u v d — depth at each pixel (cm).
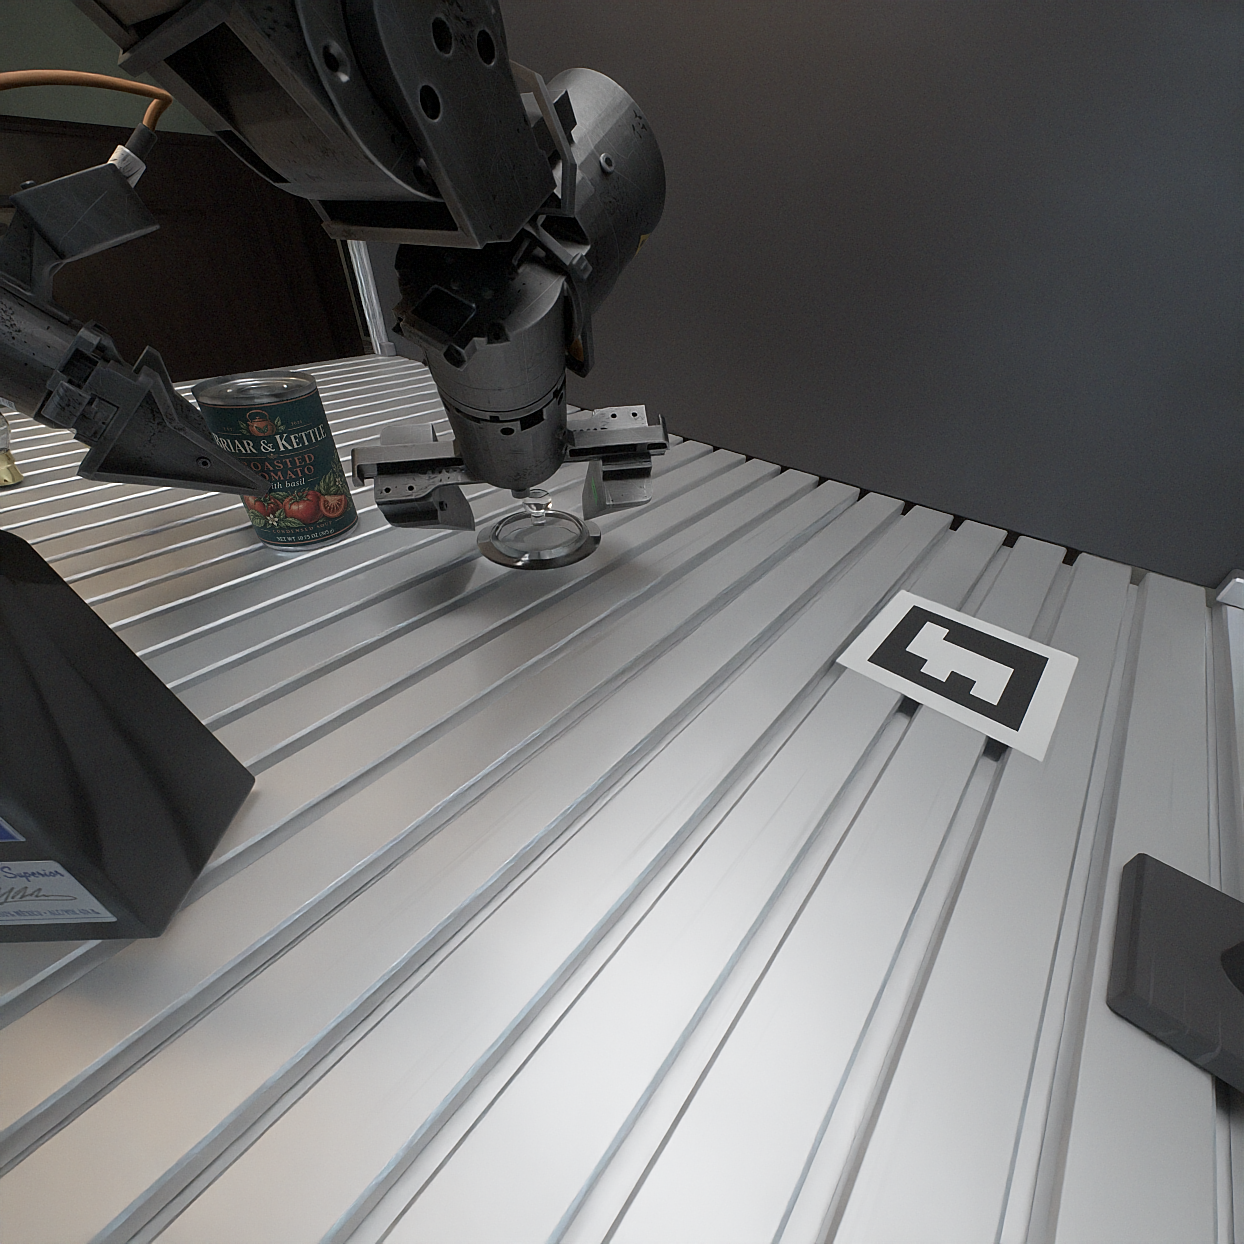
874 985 16.5
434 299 18.5
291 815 20.8
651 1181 13.0
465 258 18.2
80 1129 13.5
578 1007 15.9
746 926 17.8
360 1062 14.7
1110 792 22.8
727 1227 12.5
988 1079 14.7
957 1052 15.2
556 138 16.1
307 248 188.5
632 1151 14.3
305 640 29.1
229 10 10.0
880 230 38.4
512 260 18.0
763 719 25.2
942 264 36.9
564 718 25.5
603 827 20.6
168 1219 13.2
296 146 13.4
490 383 19.7
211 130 14.3
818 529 43.1
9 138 133.6
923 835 20.6
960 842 21.7
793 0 35.9
